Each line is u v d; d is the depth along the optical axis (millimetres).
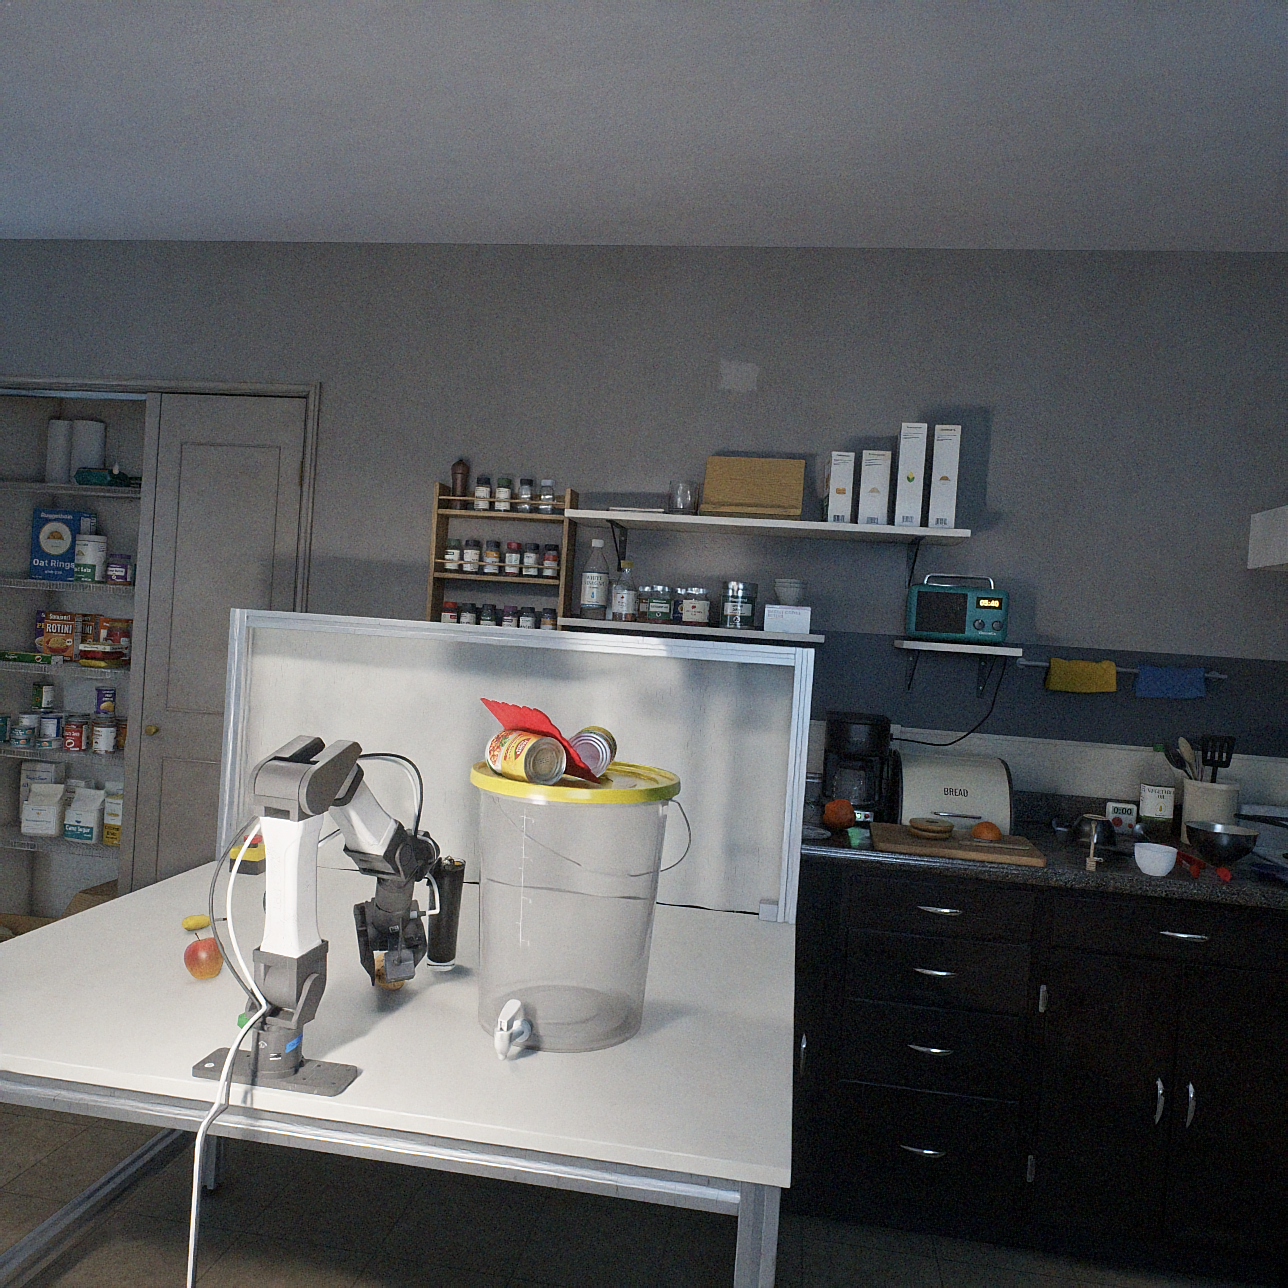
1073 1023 2246
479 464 3081
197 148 2553
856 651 2914
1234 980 2195
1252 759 2753
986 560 2859
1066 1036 2248
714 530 2884
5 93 2333
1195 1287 2240
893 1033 2305
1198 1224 2209
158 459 3244
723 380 2968
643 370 3004
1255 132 2135
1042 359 2834
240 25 1991
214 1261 2105
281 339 3177
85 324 3279
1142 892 2199
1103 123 2140
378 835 1442
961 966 2282
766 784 2203
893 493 2896
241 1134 1271
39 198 2955
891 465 2897
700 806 2228
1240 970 2195
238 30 2009
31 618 4059
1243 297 2754
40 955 1668
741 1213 1176
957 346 2868
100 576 3772
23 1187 2318
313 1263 2120
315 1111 1245
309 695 2363
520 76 2110
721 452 2970
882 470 2714
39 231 3232
